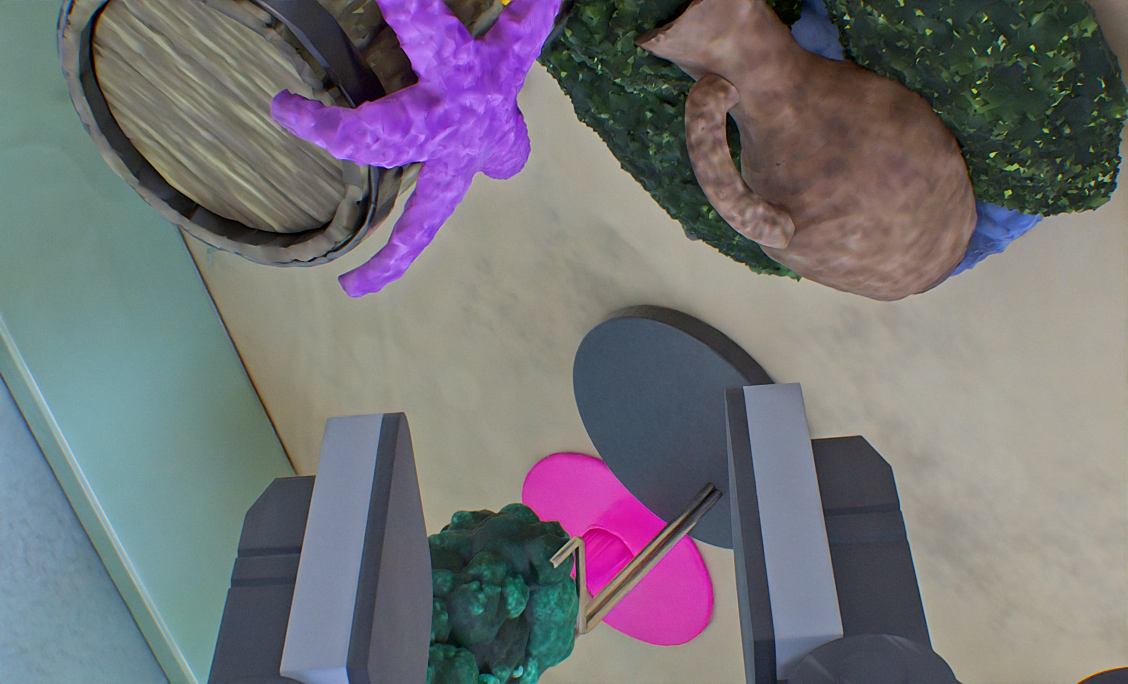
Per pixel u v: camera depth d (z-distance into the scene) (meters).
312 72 0.250
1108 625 0.371
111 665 0.528
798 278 0.352
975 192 0.305
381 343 0.482
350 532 0.158
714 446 0.411
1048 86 0.285
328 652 0.145
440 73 0.251
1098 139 0.290
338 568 0.154
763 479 0.159
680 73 0.296
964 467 0.373
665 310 0.402
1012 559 0.379
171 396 0.515
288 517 0.167
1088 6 0.289
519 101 0.396
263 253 0.282
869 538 0.158
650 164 0.346
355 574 0.153
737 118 0.298
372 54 0.256
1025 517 0.370
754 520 0.155
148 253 0.506
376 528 0.158
